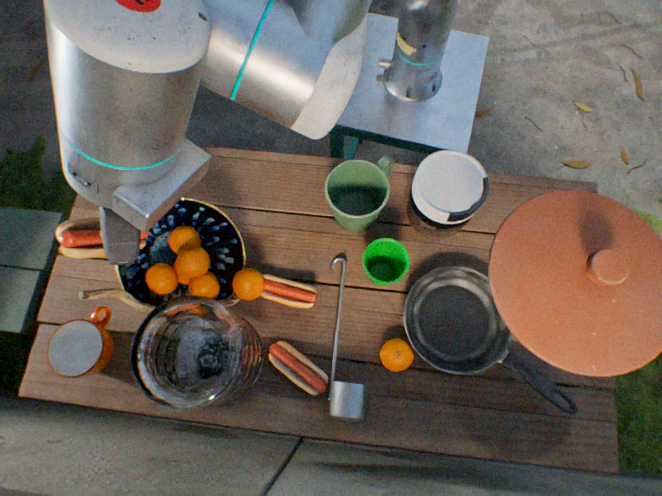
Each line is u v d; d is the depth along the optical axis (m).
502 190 0.898
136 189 0.357
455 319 0.811
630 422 1.437
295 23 0.342
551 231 0.507
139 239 0.446
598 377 0.778
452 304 0.821
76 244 0.459
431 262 0.852
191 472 0.750
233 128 1.842
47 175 1.792
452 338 0.801
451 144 1.063
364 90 1.118
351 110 1.100
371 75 1.133
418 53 0.962
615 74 1.892
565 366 0.469
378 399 0.775
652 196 1.706
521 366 0.747
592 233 0.502
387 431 0.758
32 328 1.297
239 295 0.768
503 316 0.488
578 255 0.491
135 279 0.774
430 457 1.260
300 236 0.875
